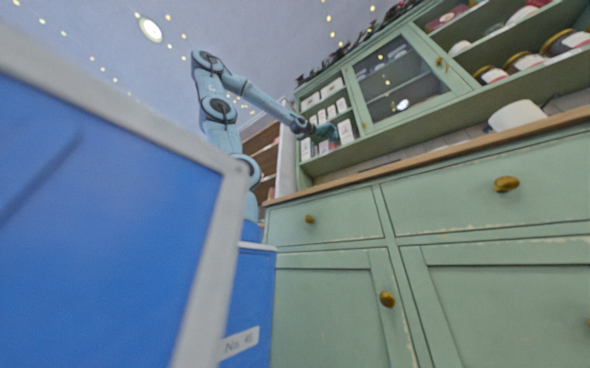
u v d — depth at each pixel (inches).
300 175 40.11
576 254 9.29
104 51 55.83
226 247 4.49
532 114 13.46
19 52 2.55
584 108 10.91
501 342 9.68
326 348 14.66
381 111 38.72
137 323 2.84
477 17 30.94
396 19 42.39
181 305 3.41
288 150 44.11
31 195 2.35
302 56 57.27
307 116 51.74
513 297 10.08
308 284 18.09
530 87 22.83
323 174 44.77
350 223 17.93
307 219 20.03
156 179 3.68
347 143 34.29
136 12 47.22
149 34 52.43
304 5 45.99
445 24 32.82
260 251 12.72
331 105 48.18
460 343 10.53
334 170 42.90
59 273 2.36
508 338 9.59
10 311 2.00
